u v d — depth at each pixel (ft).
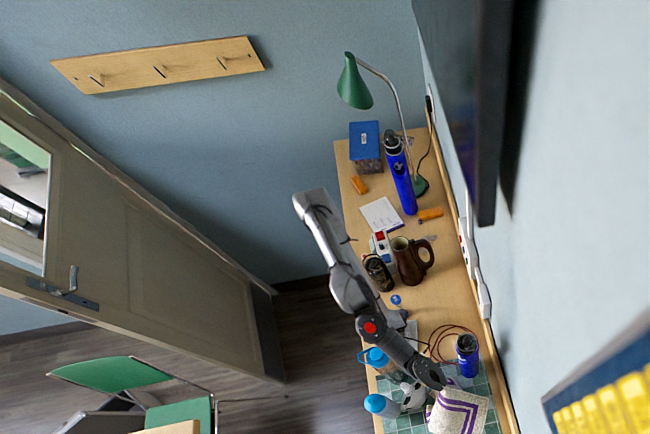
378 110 3.718
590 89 0.616
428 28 1.404
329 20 2.905
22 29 2.550
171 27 2.724
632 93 0.510
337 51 3.126
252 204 4.507
